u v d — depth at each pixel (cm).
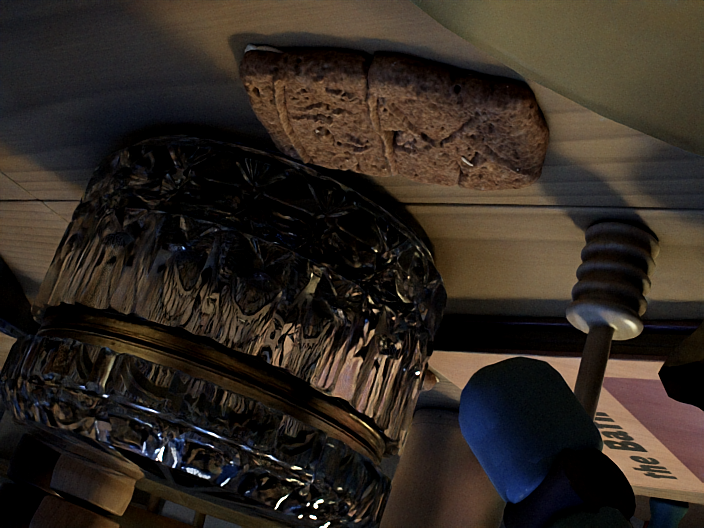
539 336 32.4
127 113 28.2
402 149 23.6
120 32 24.0
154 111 27.5
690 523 187.2
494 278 30.6
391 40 20.8
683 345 23.3
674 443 35.6
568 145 22.3
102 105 28.2
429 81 20.9
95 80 26.9
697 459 36.6
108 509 48.5
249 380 25.1
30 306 54.6
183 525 88.6
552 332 32.2
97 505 48.1
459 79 20.9
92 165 32.7
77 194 35.8
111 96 27.5
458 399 44.2
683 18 15.2
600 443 16.2
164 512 215.7
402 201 27.8
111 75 26.3
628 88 16.3
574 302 24.3
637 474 41.2
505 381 16.5
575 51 16.0
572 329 31.7
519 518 15.7
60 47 25.7
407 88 21.1
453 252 29.8
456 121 21.6
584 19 15.6
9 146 33.6
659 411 32.8
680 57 15.7
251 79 22.8
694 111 16.3
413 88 21.1
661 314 29.0
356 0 19.9
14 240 44.2
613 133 21.3
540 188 24.6
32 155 33.6
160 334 25.1
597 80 16.4
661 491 48.4
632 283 24.2
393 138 23.7
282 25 21.6
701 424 32.7
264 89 23.0
